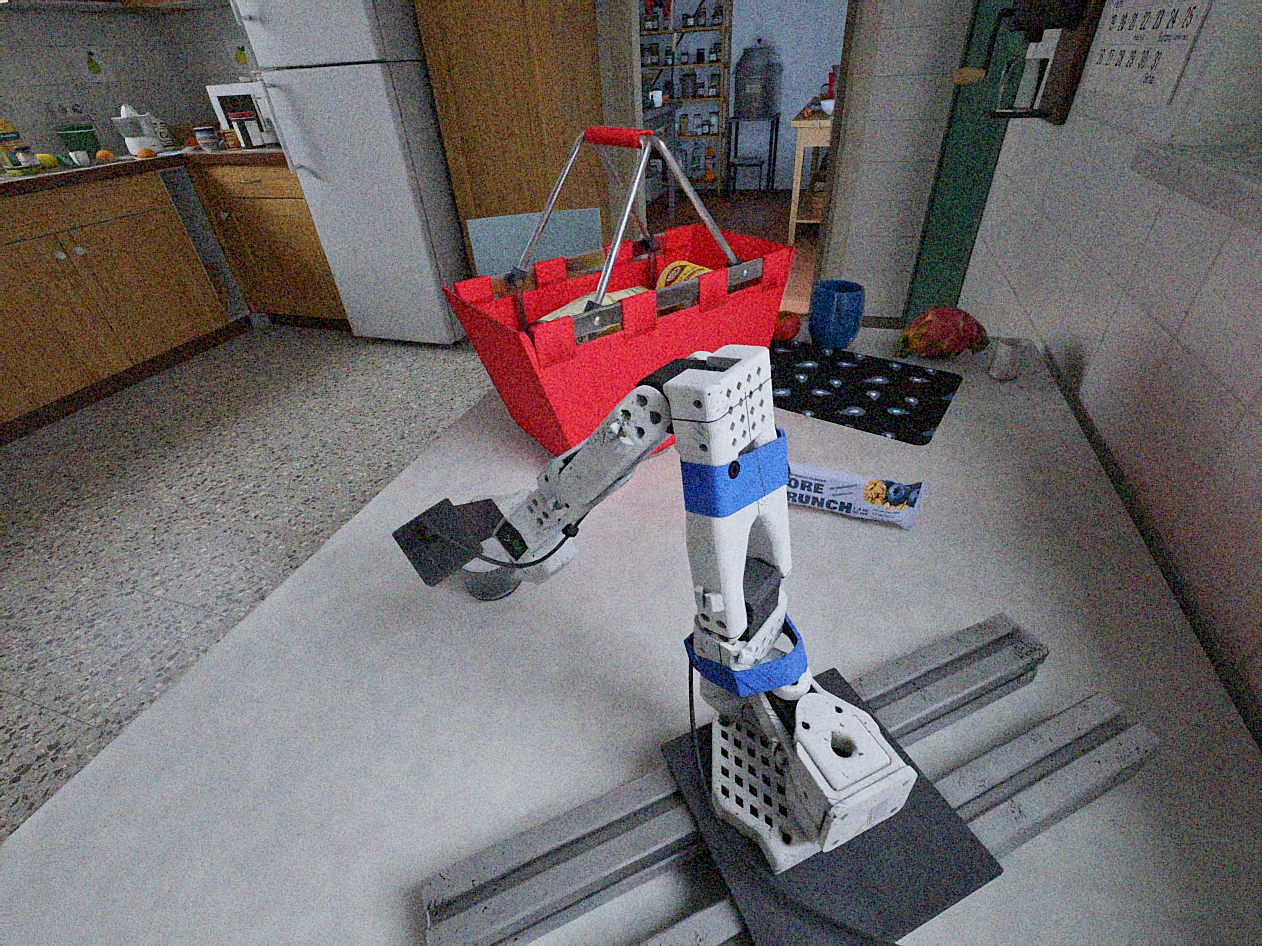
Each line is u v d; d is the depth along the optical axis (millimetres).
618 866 318
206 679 479
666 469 688
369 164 2444
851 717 299
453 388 2565
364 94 2281
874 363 880
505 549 410
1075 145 924
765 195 5456
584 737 421
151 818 390
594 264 741
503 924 299
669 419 258
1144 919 319
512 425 790
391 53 2242
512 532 387
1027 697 428
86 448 2303
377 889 350
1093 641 464
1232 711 412
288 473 2081
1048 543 556
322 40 2213
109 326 2587
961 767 352
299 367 2839
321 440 2258
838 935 283
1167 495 563
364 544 606
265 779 408
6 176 2383
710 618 291
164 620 1539
